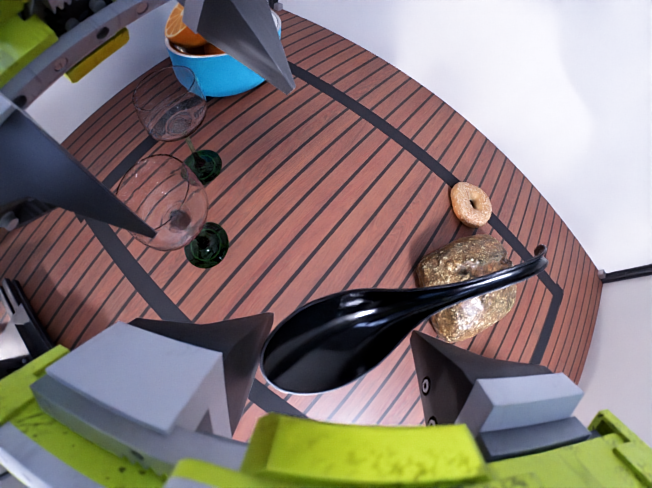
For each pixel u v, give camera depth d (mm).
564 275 437
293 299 337
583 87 261
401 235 386
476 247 322
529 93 343
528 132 404
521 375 62
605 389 311
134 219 70
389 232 384
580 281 446
